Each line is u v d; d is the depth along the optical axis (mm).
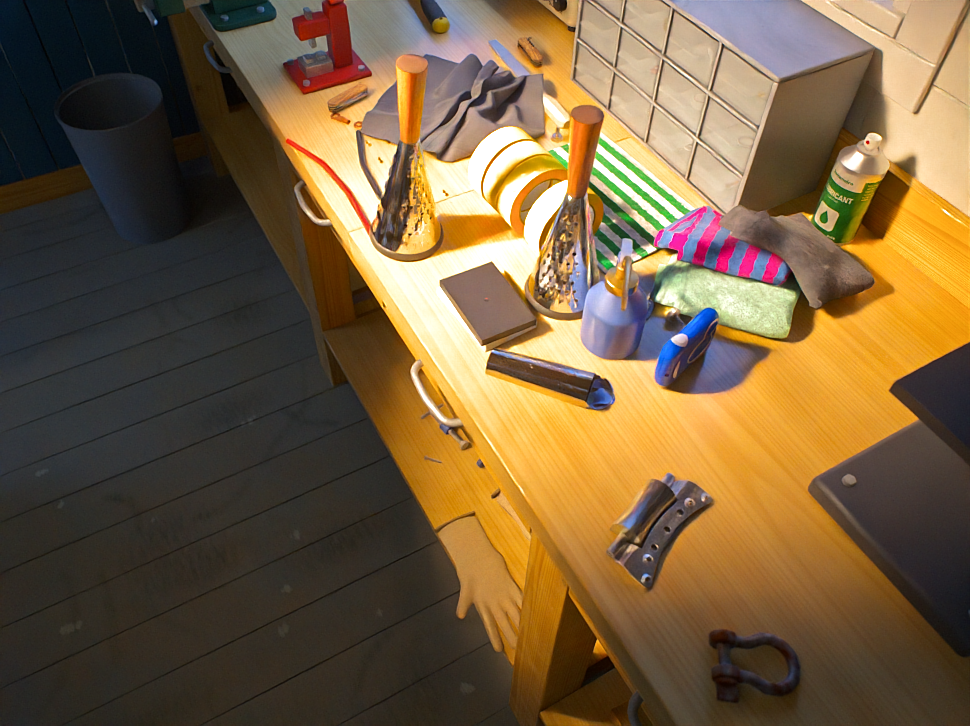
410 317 1071
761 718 757
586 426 965
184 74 2452
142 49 2404
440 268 1131
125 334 2226
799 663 780
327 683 1643
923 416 747
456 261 1141
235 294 2331
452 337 1050
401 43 1512
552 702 1410
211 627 1711
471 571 1553
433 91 1405
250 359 2179
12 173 2465
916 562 828
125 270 2384
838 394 1003
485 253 1152
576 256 1015
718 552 864
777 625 814
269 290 2344
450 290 1071
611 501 900
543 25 1565
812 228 1173
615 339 997
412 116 987
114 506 1888
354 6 1597
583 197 968
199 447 1997
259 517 1878
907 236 1145
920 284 1130
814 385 1012
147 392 2102
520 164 1111
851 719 758
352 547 1835
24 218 2520
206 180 2658
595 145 909
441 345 1041
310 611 1738
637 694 875
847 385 1013
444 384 1023
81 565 1794
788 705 765
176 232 2476
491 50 1503
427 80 1422
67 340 2208
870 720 757
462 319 1057
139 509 1885
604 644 971
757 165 1128
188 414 2059
